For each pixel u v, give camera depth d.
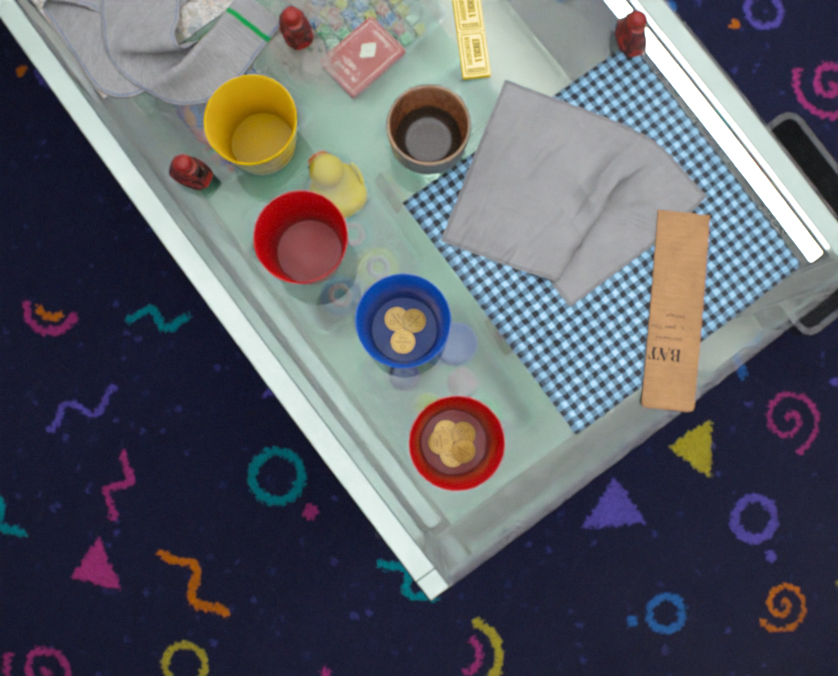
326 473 2.190
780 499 2.185
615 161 1.288
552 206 1.294
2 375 2.203
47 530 2.182
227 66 1.304
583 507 2.185
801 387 2.201
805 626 2.168
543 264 1.280
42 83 2.245
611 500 2.186
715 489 2.187
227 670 2.163
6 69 2.247
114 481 2.189
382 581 2.175
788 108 2.240
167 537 2.181
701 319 1.281
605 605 2.171
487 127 1.301
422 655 2.165
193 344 2.207
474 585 2.175
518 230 1.292
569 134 1.300
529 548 2.179
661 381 1.277
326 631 2.168
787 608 2.170
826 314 1.919
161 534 2.181
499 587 2.174
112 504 2.186
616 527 2.182
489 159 1.298
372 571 2.177
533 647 2.166
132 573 2.176
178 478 2.189
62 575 2.176
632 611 2.171
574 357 1.283
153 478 2.189
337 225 1.247
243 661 2.164
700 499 2.186
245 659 2.164
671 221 1.290
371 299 1.222
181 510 2.185
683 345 1.279
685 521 2.183
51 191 2.229
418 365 1.178
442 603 2.172
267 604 2.172
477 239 1.291
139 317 2.211
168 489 2.188
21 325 2.210
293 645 2.166
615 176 1.277
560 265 1.278
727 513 2.184
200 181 1.261
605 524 2.183
